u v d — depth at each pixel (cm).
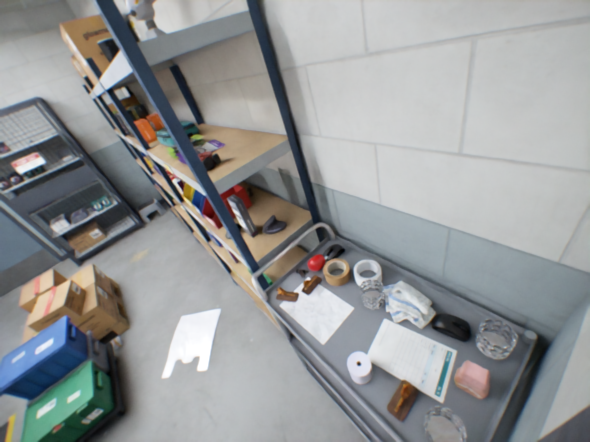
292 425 135.7
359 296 91.0
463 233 66.5
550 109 40.3
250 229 116.9
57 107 307.7
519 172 48.8
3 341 258.5
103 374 168.3
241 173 87.5
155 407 163.3
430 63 49.5
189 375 174.2
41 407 147.0
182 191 180.2
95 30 152.8
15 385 142.8
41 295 204.3
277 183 136.5
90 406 145.2
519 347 65.8
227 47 98.2
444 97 51.2
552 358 52.9
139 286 266.9
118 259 322.2
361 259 104.0
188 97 156.4
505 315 71.5
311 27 65.0
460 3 41.1
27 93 288.0
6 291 332.3
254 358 171.0
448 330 71.2
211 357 180.3
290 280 105.8
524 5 36.0
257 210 137.9
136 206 400.8
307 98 81.4
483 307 76.1
